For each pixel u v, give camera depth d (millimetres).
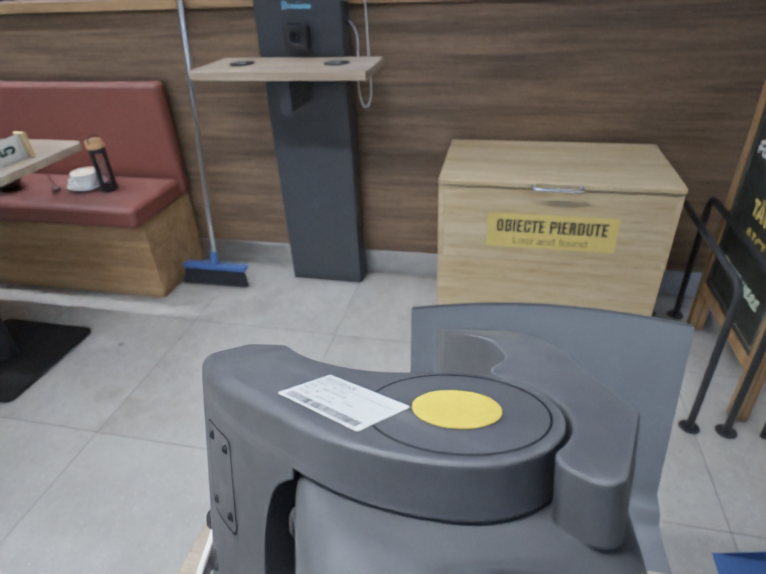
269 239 2462
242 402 115
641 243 1622
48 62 2224
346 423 99
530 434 95
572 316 754
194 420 1669
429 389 116
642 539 808
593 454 88
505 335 162
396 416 102
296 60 1812
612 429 97
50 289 2396
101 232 2173
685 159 1888
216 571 151
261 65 1752
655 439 778
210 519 165
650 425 774
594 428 97
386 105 2015
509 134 1974
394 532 86
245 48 2015
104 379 1853
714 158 1866
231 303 2237
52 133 2314
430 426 98
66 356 1973
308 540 89
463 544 83
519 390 115
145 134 2217
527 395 112
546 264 1729
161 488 1456
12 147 1622
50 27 2139
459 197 1670
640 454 796
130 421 1676
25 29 2167
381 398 110
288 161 2095
